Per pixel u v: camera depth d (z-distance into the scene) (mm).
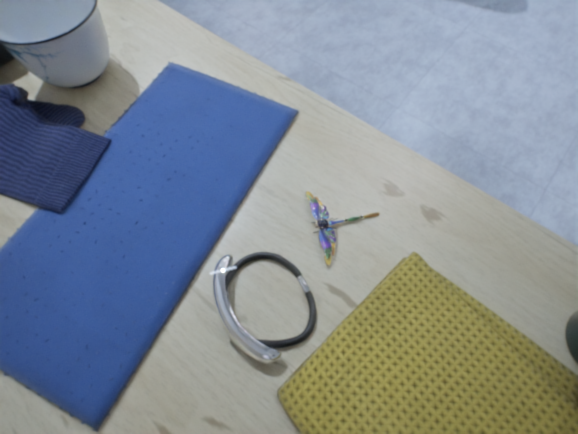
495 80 1549
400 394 231
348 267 278
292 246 285
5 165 304
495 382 234
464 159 1370
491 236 291
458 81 1545
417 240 289
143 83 358
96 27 313
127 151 317
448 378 235
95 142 315
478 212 300
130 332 251
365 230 292
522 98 1506
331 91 1512
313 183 311
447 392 231
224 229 287
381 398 229
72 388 235
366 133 335
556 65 1592
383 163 320
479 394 231
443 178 314
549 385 233
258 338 255
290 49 1618
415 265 262
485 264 281
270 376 244
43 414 233
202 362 247
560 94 1518
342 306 265
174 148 318
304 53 1608
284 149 326
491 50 1629
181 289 264
